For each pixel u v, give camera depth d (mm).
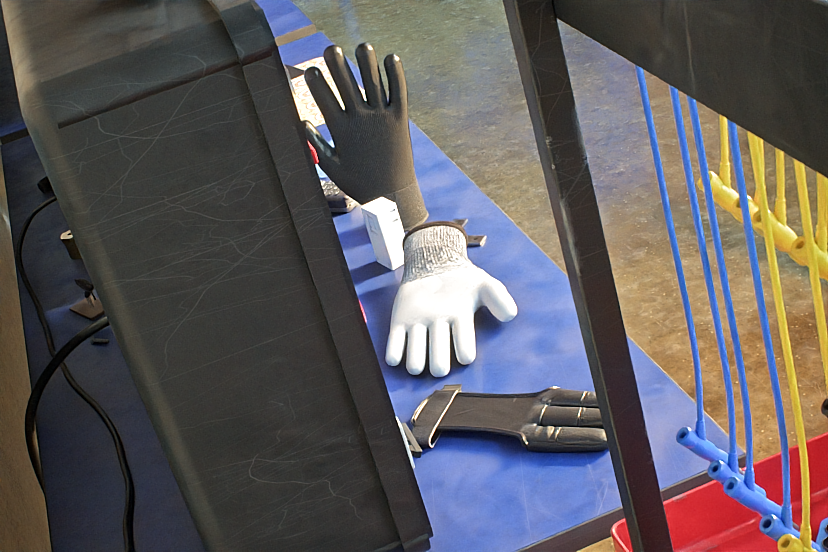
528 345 1435
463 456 1299
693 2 527
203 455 1060
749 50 497
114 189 958
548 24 683
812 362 2555
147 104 942
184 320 1012
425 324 1482
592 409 1284
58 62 966
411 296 1520
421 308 1499
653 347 2731
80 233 967
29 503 1642
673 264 2982
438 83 4267
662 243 3072
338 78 1658
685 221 3130
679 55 558
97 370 1630
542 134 709
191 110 952
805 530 707
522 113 3898
